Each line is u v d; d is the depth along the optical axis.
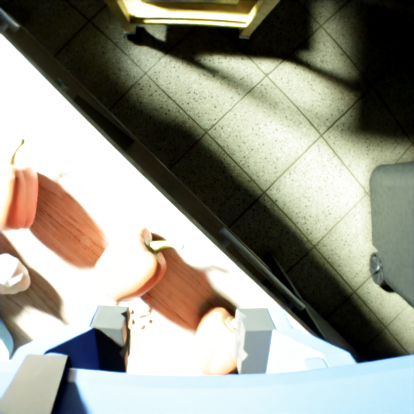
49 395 0.053
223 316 0.463
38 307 0.476
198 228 0.472
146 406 0.058
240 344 0.115
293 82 1.286
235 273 0.483
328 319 1.513
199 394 0.063
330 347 0.092
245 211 1.379
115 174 0.444
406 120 1.344
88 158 0.437
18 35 1.032
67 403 0.056
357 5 1.228
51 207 0.447
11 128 0.420
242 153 1.332
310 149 1.345
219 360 0.430
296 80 1.285
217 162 1.333
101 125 1.120
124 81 1.245
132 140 1.142
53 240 0.456
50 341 0.087
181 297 0.485
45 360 0.067
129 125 1.282
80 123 0.427
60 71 1.074
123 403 0.058
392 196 1.181
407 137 1.360
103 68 1.228
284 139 1.330
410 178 1.046
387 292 1.511
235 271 0.482
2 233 0.449
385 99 1.320
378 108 1.326
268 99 1.295
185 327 0.496
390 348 1.589
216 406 0.059
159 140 1.301
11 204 0.370
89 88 1.240
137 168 0.456
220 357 0.430
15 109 0.415
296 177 1.365
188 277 0.479
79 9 1.168
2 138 0.422
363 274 1.478
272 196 1.374
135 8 0.990
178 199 1.194
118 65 1.230
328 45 1.261
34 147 0.428
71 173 0.439
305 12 1.227
